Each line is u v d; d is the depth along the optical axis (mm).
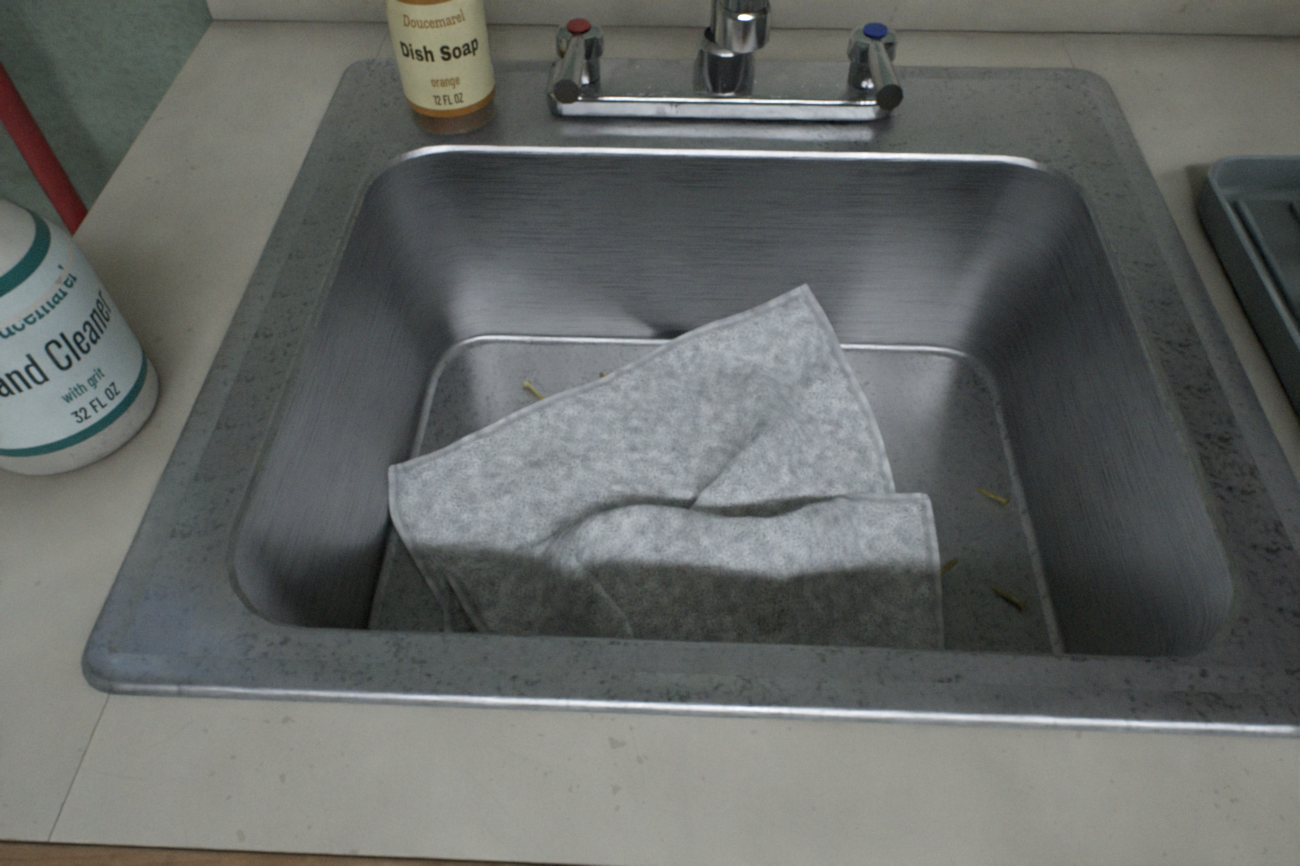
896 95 576
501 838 365
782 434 665
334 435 563
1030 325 678
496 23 748
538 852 361
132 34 790
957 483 676
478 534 646
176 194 616
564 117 664
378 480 632
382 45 731
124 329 472
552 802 373
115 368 461
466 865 358
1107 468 555
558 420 705
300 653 411
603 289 728
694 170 648
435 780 379
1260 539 444
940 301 724
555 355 757
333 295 565
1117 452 545
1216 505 456
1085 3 716
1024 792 374
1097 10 719
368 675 403
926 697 395
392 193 646
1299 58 710
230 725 393
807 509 602
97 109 848
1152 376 514
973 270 699
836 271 706
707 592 590
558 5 734
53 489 469
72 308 428
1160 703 392
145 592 430
